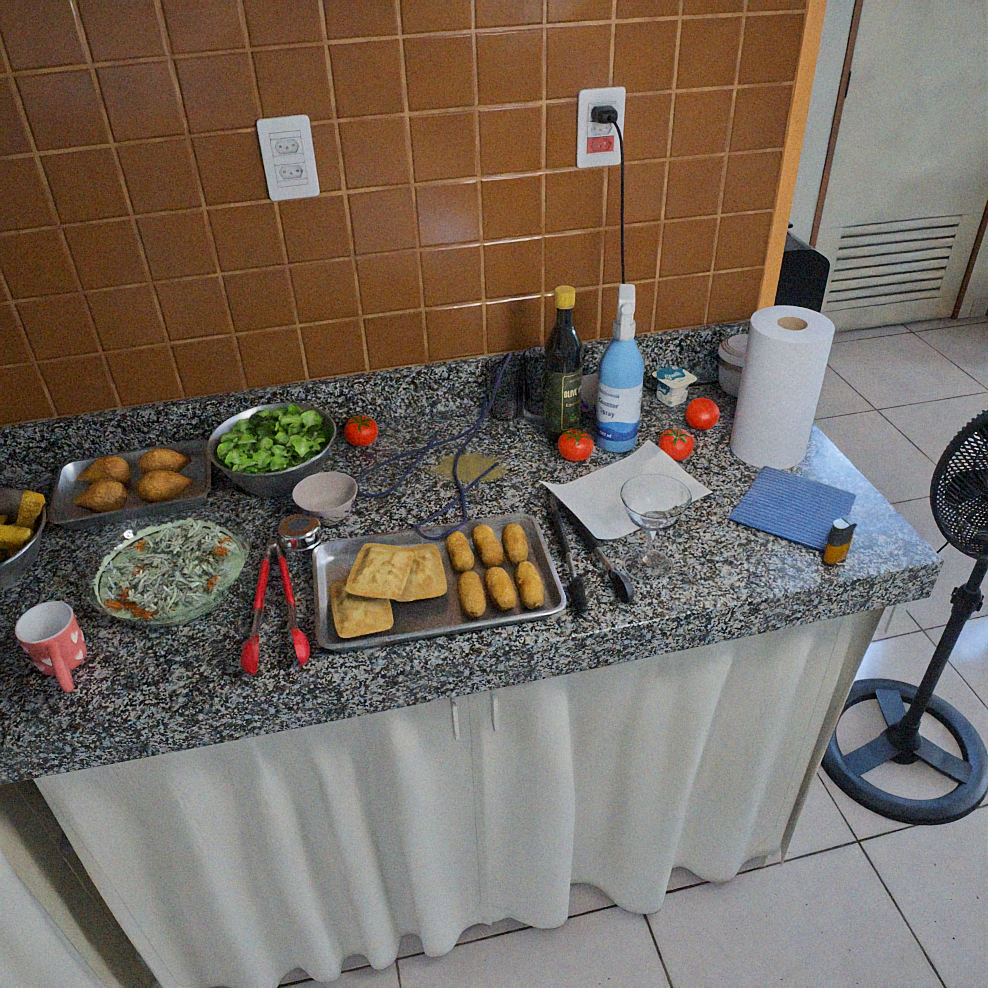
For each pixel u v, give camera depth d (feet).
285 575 3.854
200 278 4.308
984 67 10.137
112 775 3.853
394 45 3.858
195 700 3.408
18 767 3.346
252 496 4.456
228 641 3.656
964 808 6.188
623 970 5.452
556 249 4.660
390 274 4.530
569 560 3.887
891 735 6.582
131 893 4.318
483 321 4.826
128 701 3.411
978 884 5.791
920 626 7.713
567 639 3.624
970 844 6.029
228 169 4.021
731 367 4.920
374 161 4.156
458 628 3.572
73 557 4.115
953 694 7.095
